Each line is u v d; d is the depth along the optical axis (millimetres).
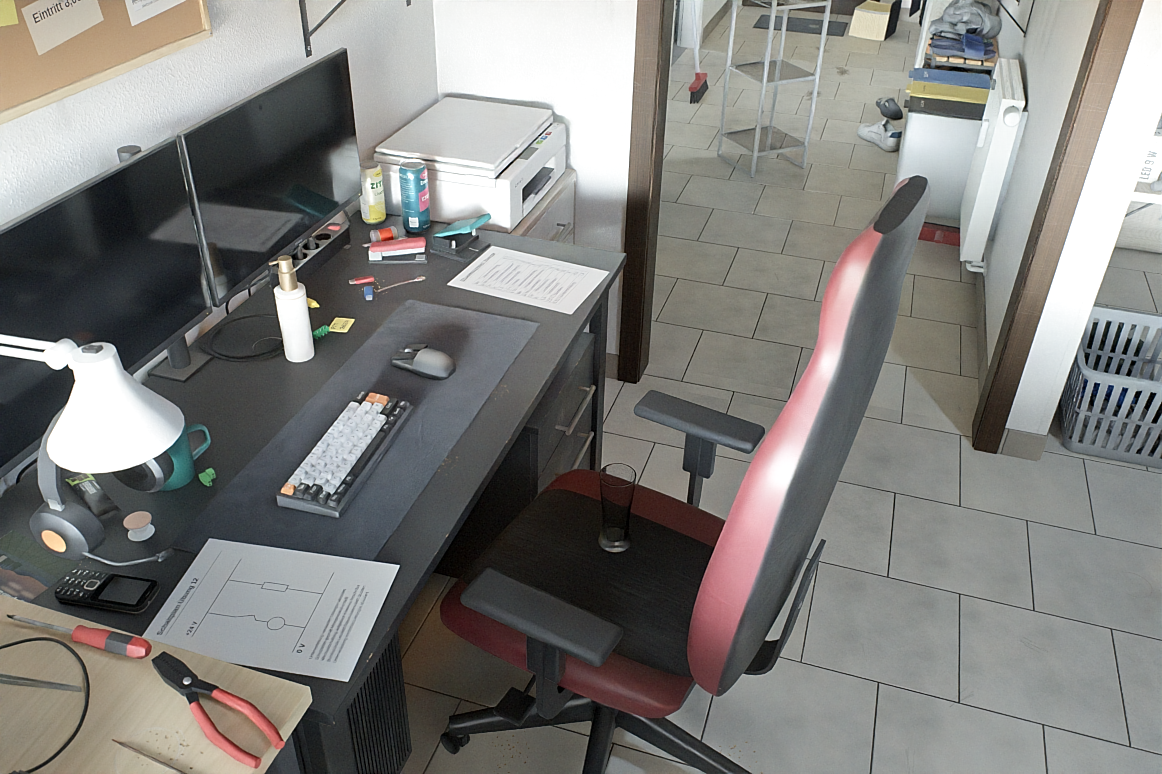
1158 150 2460
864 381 1332
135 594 1374
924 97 4224
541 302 2105
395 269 2220
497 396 1814
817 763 2035
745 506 1249
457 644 2278
